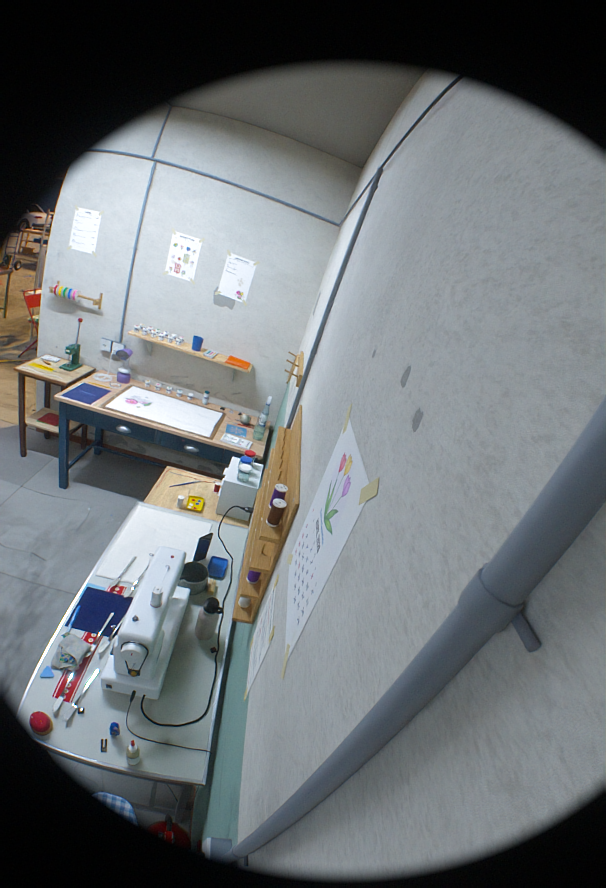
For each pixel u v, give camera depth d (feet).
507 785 0.380
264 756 1.447
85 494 8.177
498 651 0.474
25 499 7.258
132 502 8.614
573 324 0.503
